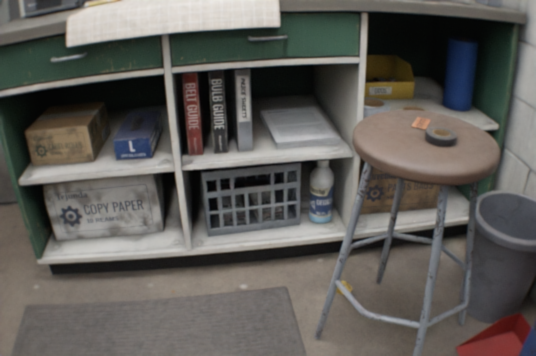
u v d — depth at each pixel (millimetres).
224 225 1645
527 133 1393
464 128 1040
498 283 1230
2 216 1913
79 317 1376
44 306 1408
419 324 1041
